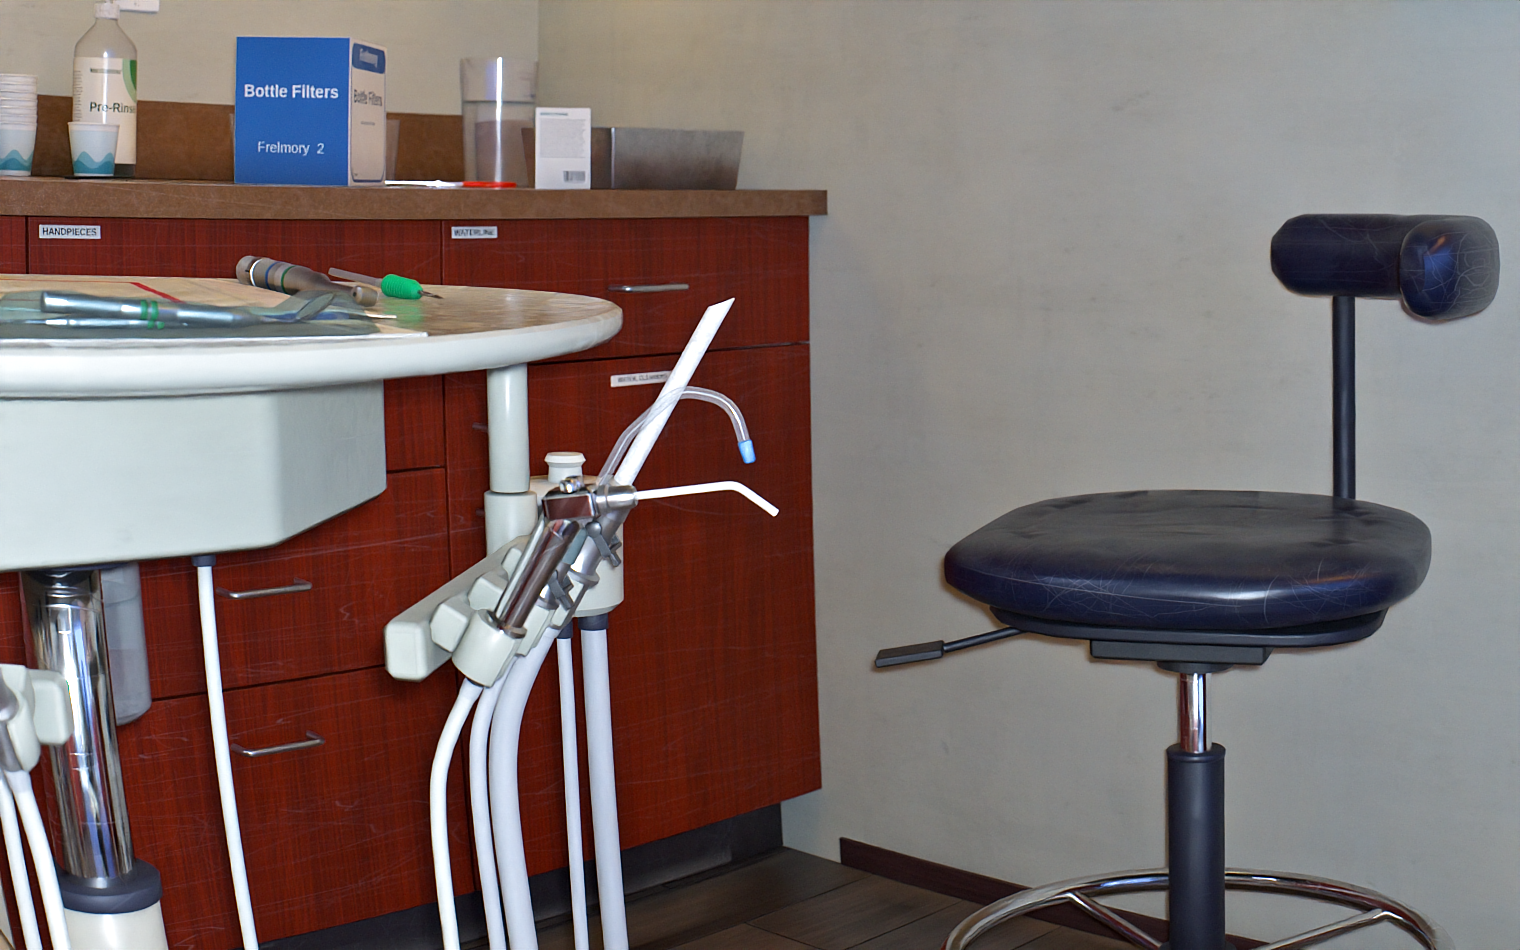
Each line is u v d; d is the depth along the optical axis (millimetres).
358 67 1945
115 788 891
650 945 2057
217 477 905
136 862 901
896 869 2333
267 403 937
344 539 1859
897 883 2324
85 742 879
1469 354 1971
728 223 2364
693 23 2632
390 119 2572
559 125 2223
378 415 1110
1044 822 2220
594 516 920
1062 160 2271
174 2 2306
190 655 1683
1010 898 1765
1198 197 2164
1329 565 1499
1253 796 2067
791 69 2522
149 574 1657
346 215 1868
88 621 894
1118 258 2218
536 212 2078
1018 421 2280
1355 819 1996
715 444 2317
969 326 2330
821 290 2467
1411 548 1591
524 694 1056
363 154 1961
